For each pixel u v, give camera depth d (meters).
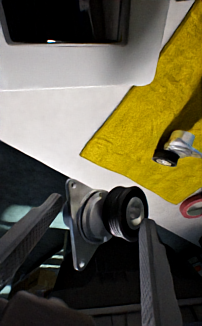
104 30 0.121
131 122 0.340
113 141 0.364
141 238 0.149
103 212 0.164
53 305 0.053
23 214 1.840
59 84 0.165
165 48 0.265
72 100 0.305
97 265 0.771
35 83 0.155
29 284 2.240
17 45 0.126
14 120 0.318
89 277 0.750
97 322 0.622
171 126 0.356
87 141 0.363
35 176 1.515
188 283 0.731
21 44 0.122
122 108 0.319
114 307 0.634
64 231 2.138
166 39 0.261
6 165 1.408
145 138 0.369
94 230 0.155
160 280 0.099
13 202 1.703
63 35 0.113
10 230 0.116
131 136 0.362
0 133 0.331
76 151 0.376
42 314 0.050
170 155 0.344
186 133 0.325
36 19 0.108
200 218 0.615
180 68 0.286
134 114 0.330
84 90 0.297
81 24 0.112
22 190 1.609
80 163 0.399
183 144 0.307
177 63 0.280
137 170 0.425
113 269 0.790
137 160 0.406
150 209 0.547
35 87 0.157
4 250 0.101
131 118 0.335
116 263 0.816
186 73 0.293
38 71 0.149
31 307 0.052
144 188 0.479
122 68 0.172
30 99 0.297
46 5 0.103
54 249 2.412
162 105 0.325
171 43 0.262
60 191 1.670
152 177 0.447
